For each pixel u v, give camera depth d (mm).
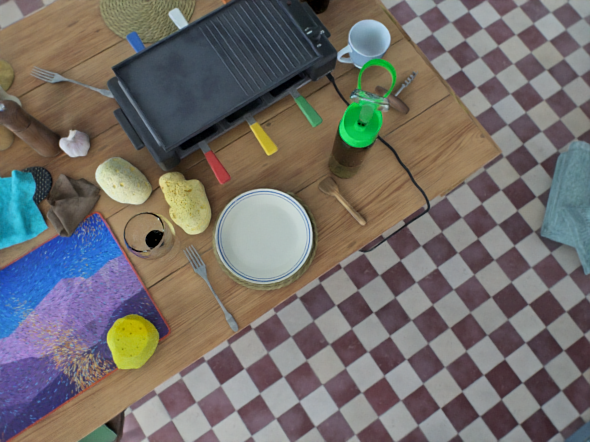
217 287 896
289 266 892
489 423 1568
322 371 1590
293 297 1643
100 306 880
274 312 1629
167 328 875
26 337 864
